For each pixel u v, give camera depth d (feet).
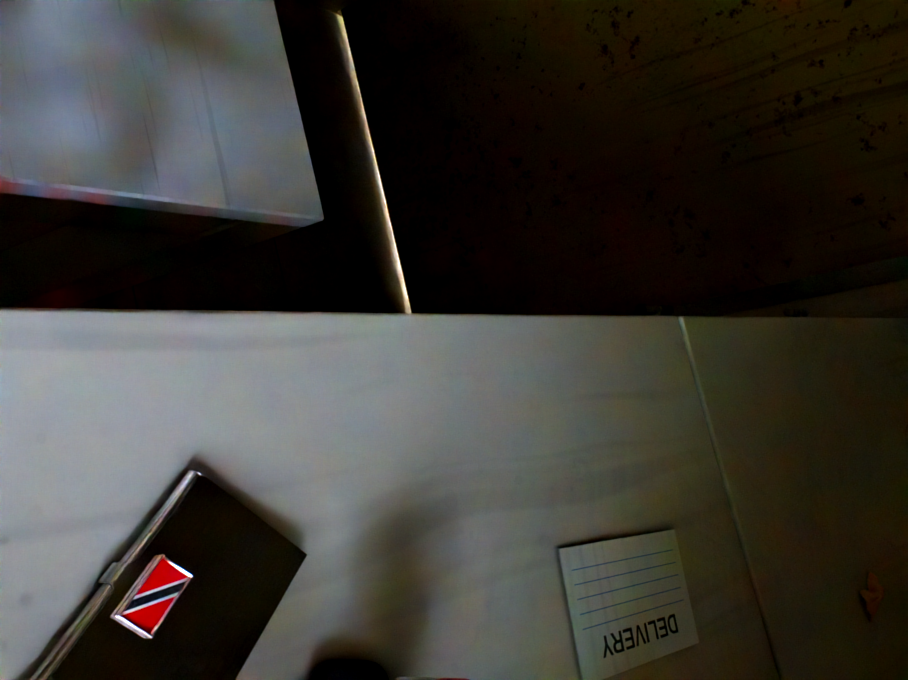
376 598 1.271
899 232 4.615
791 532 2.408
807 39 4.829
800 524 2.466
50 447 0.980
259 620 1.095
